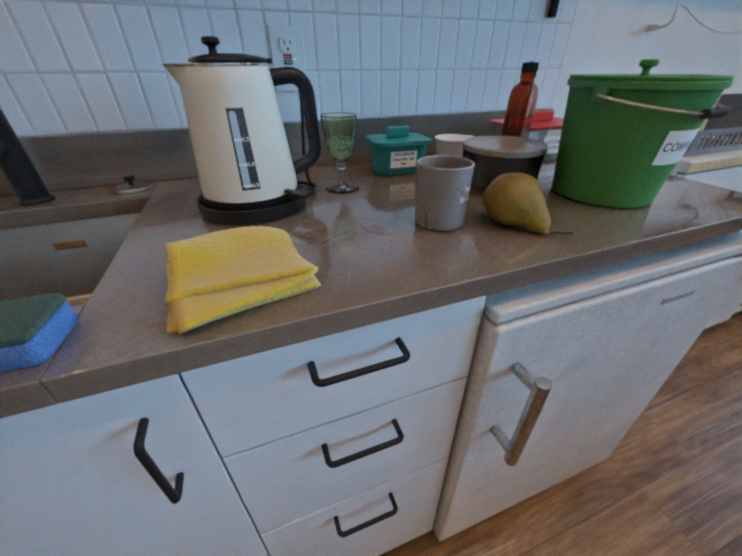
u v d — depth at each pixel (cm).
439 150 79.6
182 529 45.2
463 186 44.9
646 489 101.3
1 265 59.9
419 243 45.4
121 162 66.8
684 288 56.3
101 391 28.1
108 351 28.4
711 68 113.8
